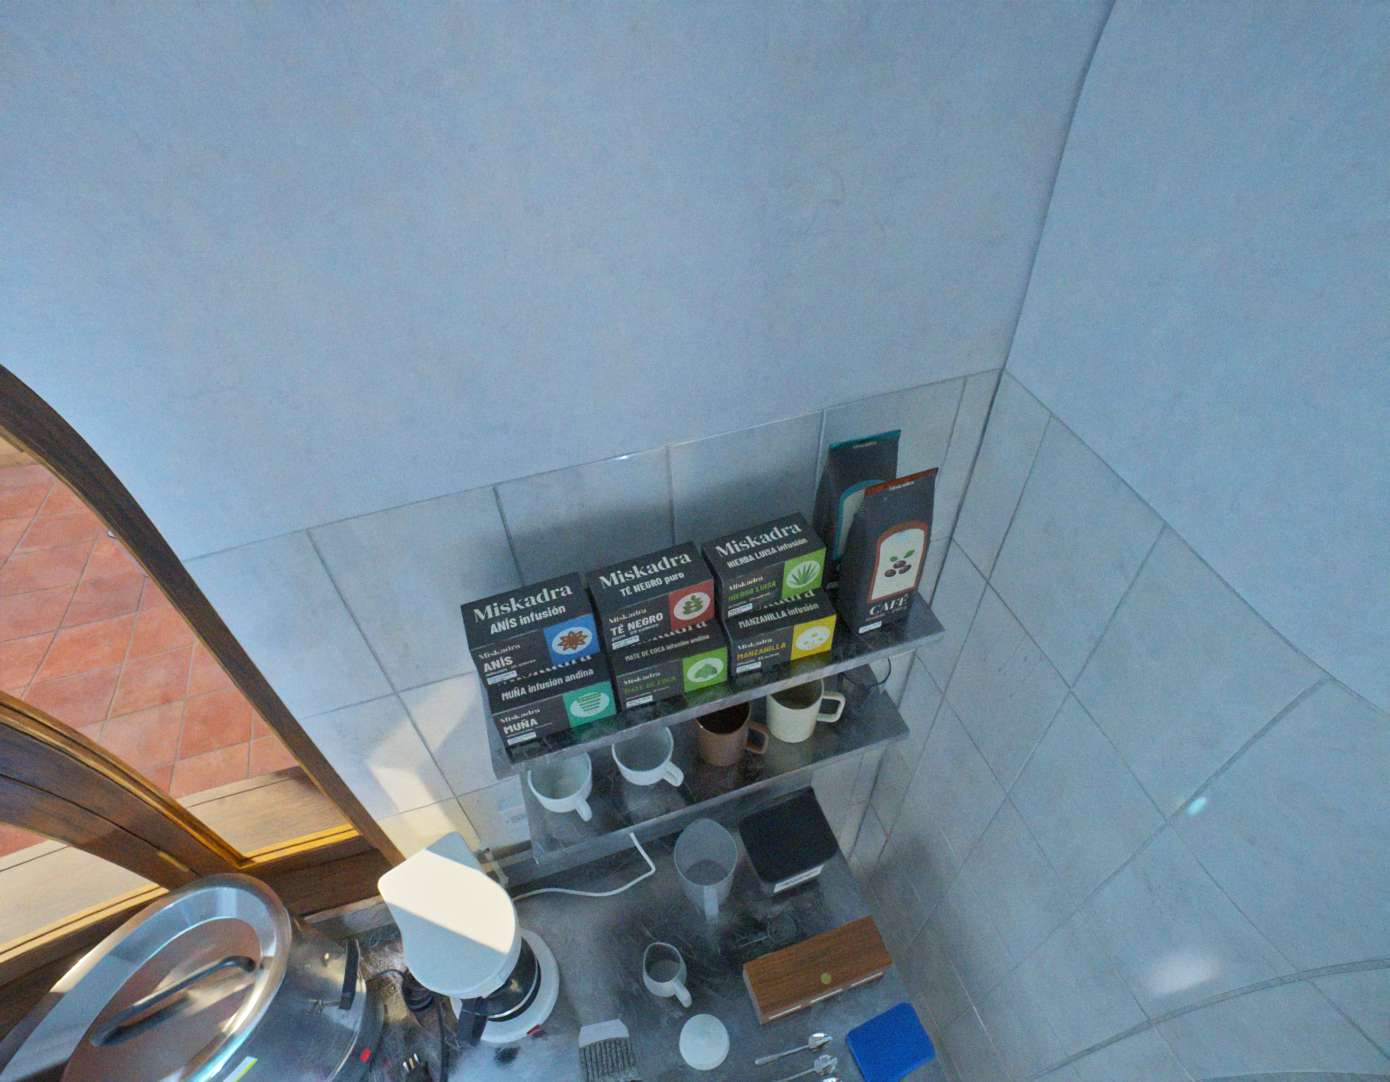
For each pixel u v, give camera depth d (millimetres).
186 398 639
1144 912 922
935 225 777
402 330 669
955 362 923
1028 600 1023
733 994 1296
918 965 1777
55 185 523
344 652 913
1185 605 754
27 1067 946
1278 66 573
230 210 553
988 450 1026
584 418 799
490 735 831
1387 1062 724
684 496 922
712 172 663
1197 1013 888
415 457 764
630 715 844
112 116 506
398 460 760
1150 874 895
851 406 912
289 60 506
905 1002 1276
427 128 562
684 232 694
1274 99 575
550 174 619
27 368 589
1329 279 559
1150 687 831
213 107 512
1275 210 579
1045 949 1181
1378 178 535
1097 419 819
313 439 712
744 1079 1202
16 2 480
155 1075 931
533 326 709
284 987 970
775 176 685
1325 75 554
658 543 966
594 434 818
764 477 947
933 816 1497
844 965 1259
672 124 623
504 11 525
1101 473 830
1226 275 622
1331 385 570
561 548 915
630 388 792
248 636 844
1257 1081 855
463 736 1112
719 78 608
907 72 652
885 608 898
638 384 792
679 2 557
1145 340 724
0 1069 941
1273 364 603
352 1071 1173
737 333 790
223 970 991
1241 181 596
